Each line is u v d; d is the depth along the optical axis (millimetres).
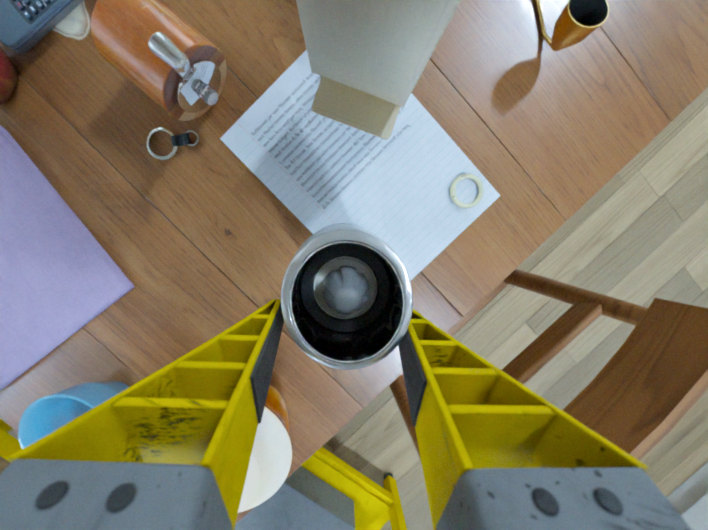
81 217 289
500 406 73
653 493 55
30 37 253
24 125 277
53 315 294
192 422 72
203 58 230
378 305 130
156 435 75
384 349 103
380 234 300
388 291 129
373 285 130
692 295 1103
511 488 55
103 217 290
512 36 281
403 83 207
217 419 72
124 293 296
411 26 149
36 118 277
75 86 274
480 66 284
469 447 79
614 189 1044
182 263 298
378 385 320
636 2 280
